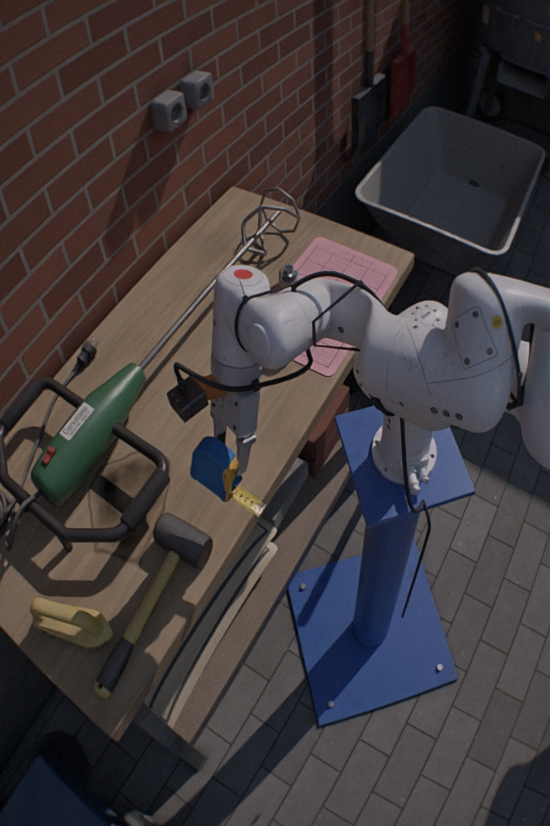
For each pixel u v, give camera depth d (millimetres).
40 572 1021
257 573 1613
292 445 1149
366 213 2702
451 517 1996
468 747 1563
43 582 1009
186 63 1269
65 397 1143
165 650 938
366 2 1801
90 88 1051
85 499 1104
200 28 1253
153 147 1299
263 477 1113
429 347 588
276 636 1806
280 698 1695
